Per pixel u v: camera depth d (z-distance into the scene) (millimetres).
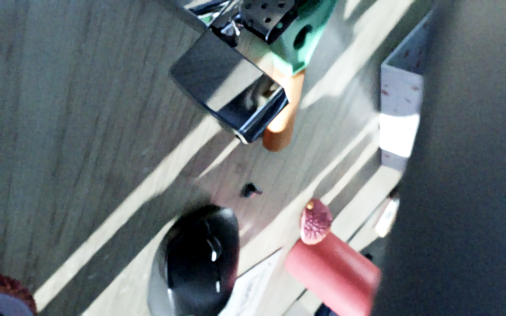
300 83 370
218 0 238
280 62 354
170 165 345
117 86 274
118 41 258
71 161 280
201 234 385
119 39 258
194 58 231
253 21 243
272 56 358
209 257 392
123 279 381
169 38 281
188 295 392
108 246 346
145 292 414
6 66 223
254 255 528
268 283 602
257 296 595
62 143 269
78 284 346
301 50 353
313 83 418
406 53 505
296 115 428
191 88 227
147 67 281
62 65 243
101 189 310
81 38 242
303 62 362
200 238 385
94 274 353
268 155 432
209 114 224
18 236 284
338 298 568
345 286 564
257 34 234
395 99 518
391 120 552
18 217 276
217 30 236
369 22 427
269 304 647
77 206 303
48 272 318
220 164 388
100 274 357
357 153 572
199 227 384
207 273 394
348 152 552
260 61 351
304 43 353
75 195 297
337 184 582
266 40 233
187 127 335
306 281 586
